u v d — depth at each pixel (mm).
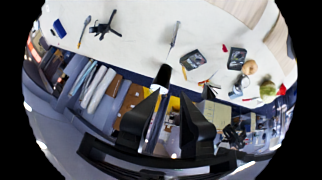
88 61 2665
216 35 239
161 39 335
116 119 2422
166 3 207
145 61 486
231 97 450
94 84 2412
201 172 1361
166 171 1427
